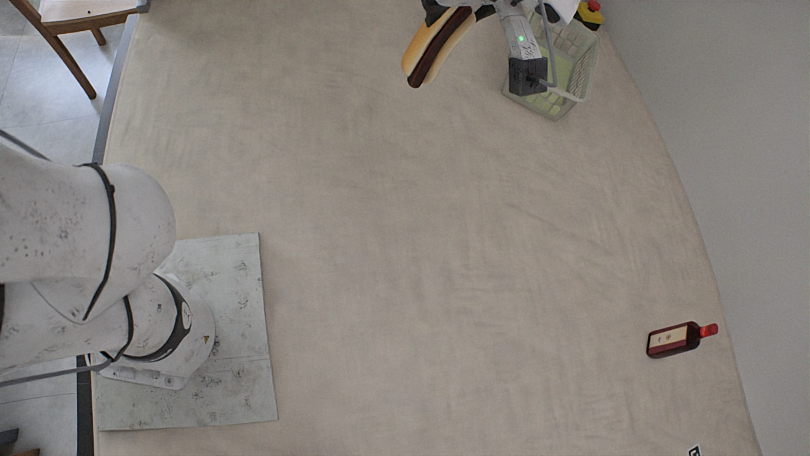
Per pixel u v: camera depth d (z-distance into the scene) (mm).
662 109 959
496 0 440
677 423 698
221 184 708
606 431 670
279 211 711
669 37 878
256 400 583
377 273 704
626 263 809
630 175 901
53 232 217
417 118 838
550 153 873
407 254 727
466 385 661
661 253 838
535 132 886
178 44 805
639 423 686
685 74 857
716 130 798
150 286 414
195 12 849
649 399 707
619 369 720
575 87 972
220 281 638
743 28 673
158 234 304
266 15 877
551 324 729
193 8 853
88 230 246
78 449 497
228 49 822
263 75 811
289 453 571
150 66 771
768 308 697
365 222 734
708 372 754
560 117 885
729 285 804
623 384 710
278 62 830
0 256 185
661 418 697
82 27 1221
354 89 837
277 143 758
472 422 640
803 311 623
